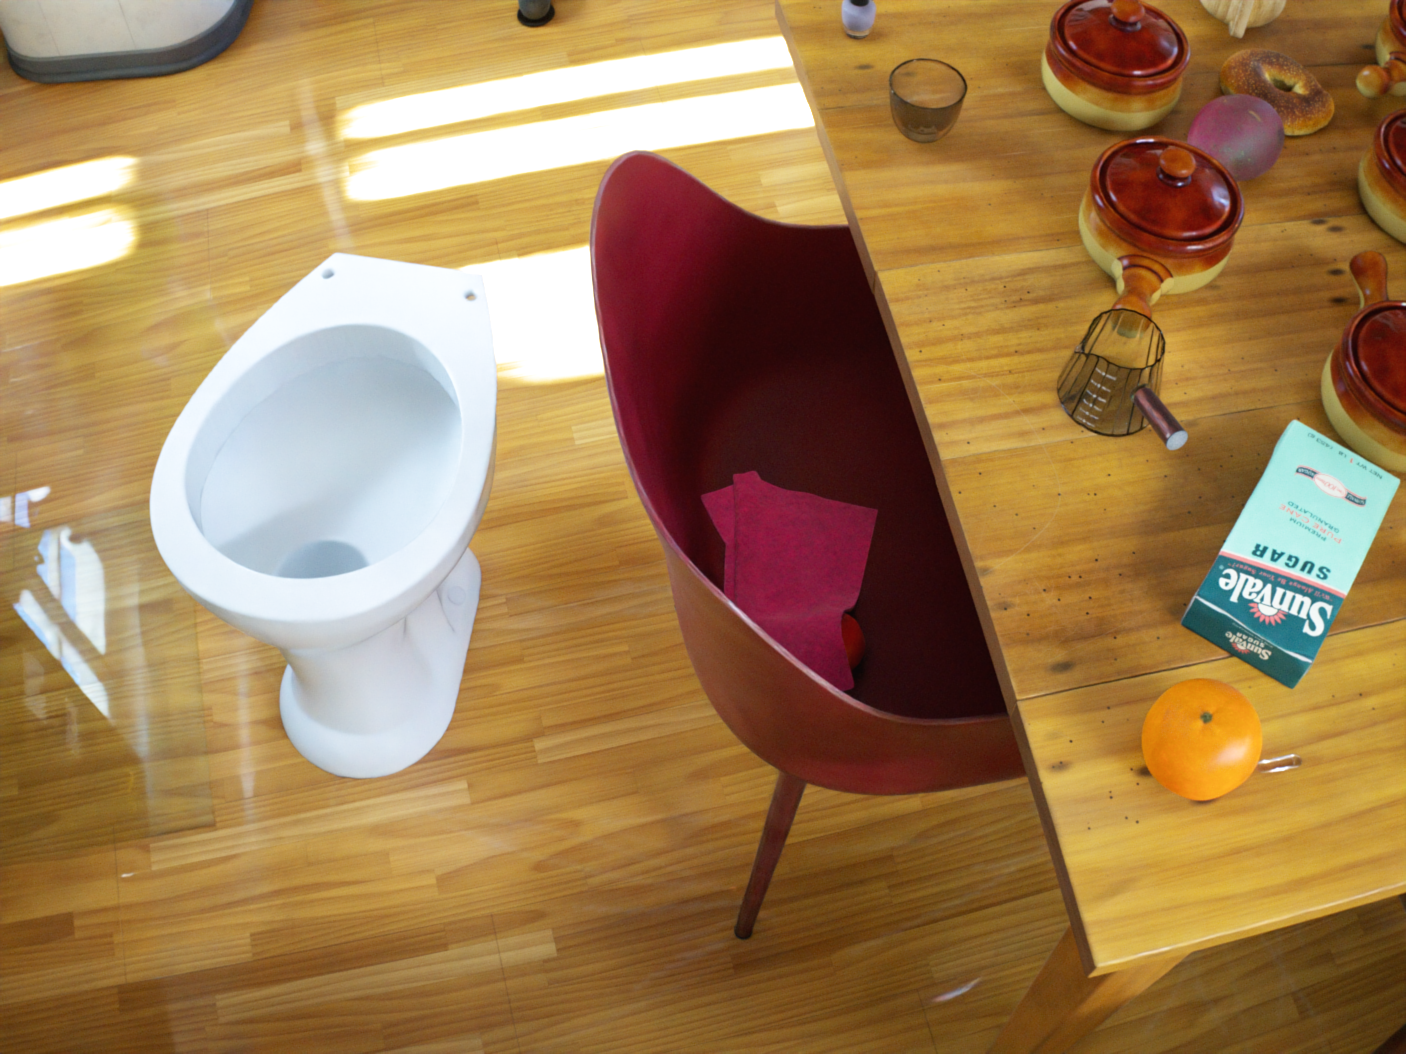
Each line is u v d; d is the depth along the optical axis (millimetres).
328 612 1378
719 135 2269
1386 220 1112
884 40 1257
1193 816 870
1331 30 1277
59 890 1623
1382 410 956
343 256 1623
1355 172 1172
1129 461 1012
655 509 974
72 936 1592
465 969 1578
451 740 1728
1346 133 1198
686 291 1293
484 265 2129
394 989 1565
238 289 2118
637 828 1667
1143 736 868
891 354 1446
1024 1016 1330
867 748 1123
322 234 2173
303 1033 1537
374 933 1600
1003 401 1041
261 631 1407
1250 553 923
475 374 1528
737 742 1723
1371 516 934
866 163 1172
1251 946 1569
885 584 1320
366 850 1654
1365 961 1551
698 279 1299
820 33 1263
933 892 1619
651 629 1805
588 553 1864
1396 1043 1268
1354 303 1091
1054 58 1177
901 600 1311
